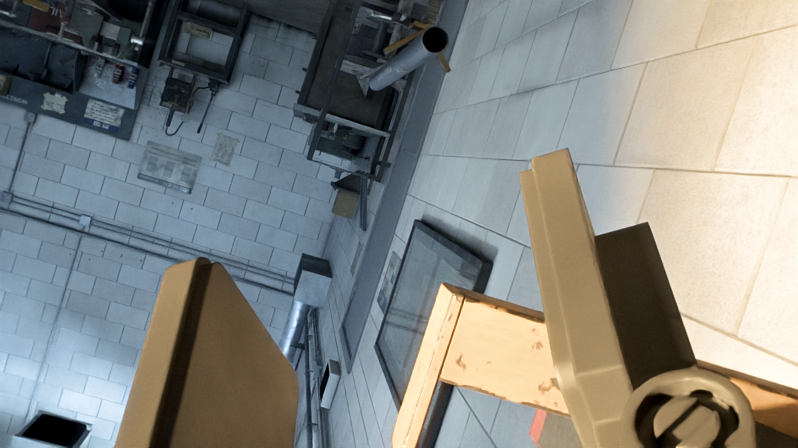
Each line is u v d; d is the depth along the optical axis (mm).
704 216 1249
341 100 6684
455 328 490
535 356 495
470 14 4134
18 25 8211
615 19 1931
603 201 1664
